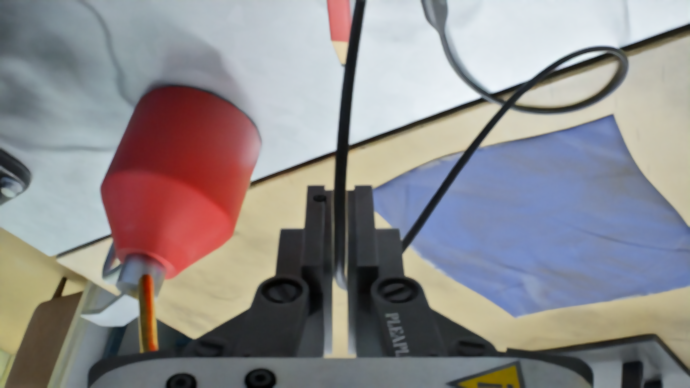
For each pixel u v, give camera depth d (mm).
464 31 390
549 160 464
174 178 440
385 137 485
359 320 173
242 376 135
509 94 425
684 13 346
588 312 625
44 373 2672
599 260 550
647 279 559
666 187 462
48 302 3025
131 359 159
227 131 473
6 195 634
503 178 490
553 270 576
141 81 484
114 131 540
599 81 398
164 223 441
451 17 384
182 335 2624
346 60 200
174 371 136
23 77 506
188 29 433
